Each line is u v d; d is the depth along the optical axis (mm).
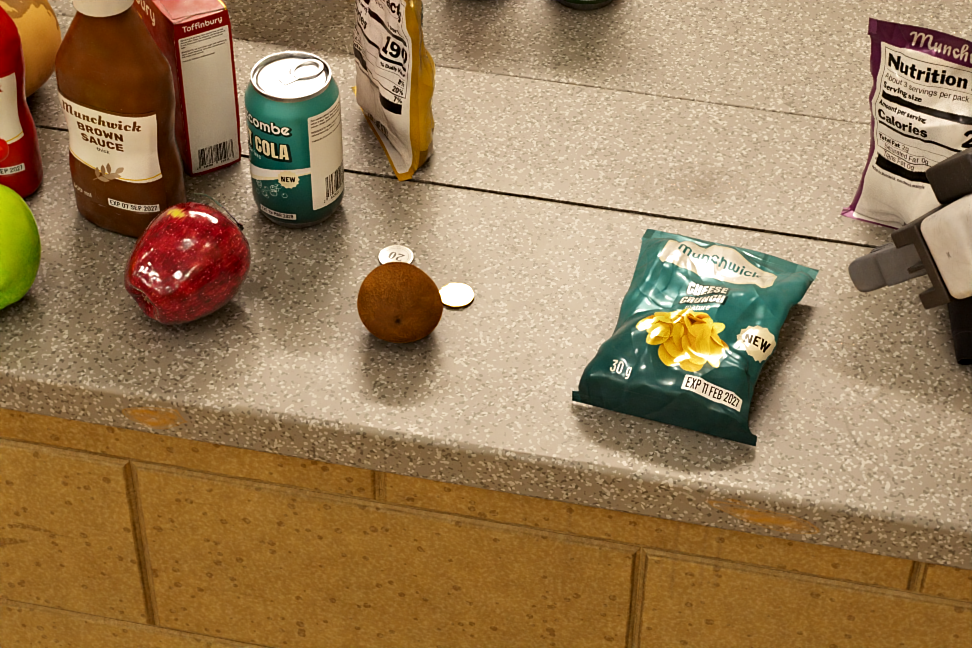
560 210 1479
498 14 1664
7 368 1353
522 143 1537
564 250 1446
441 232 1459
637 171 1513
